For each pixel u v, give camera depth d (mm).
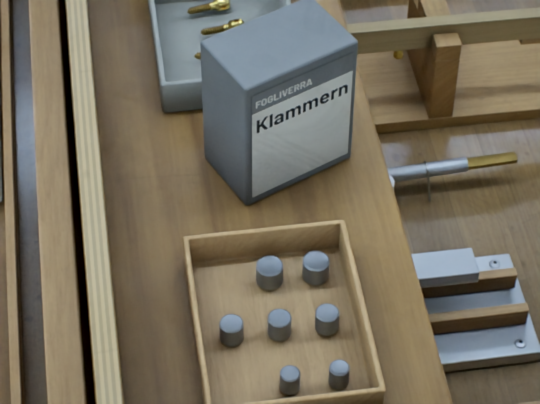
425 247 1152
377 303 727
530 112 1246
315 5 753
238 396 685
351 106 766
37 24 1159
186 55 852
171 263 746
